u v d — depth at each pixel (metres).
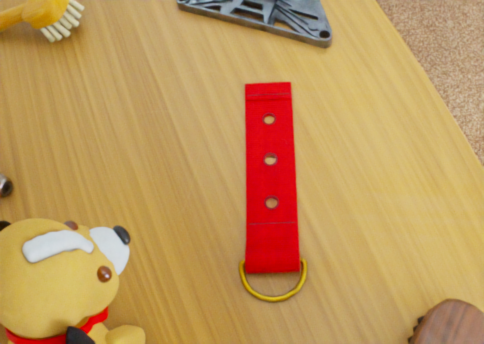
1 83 0.469
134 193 0.414
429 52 1.378
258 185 0.404
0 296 0.235
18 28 0.492
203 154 0.421
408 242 0.380
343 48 0.446
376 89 0.428
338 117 0.422
